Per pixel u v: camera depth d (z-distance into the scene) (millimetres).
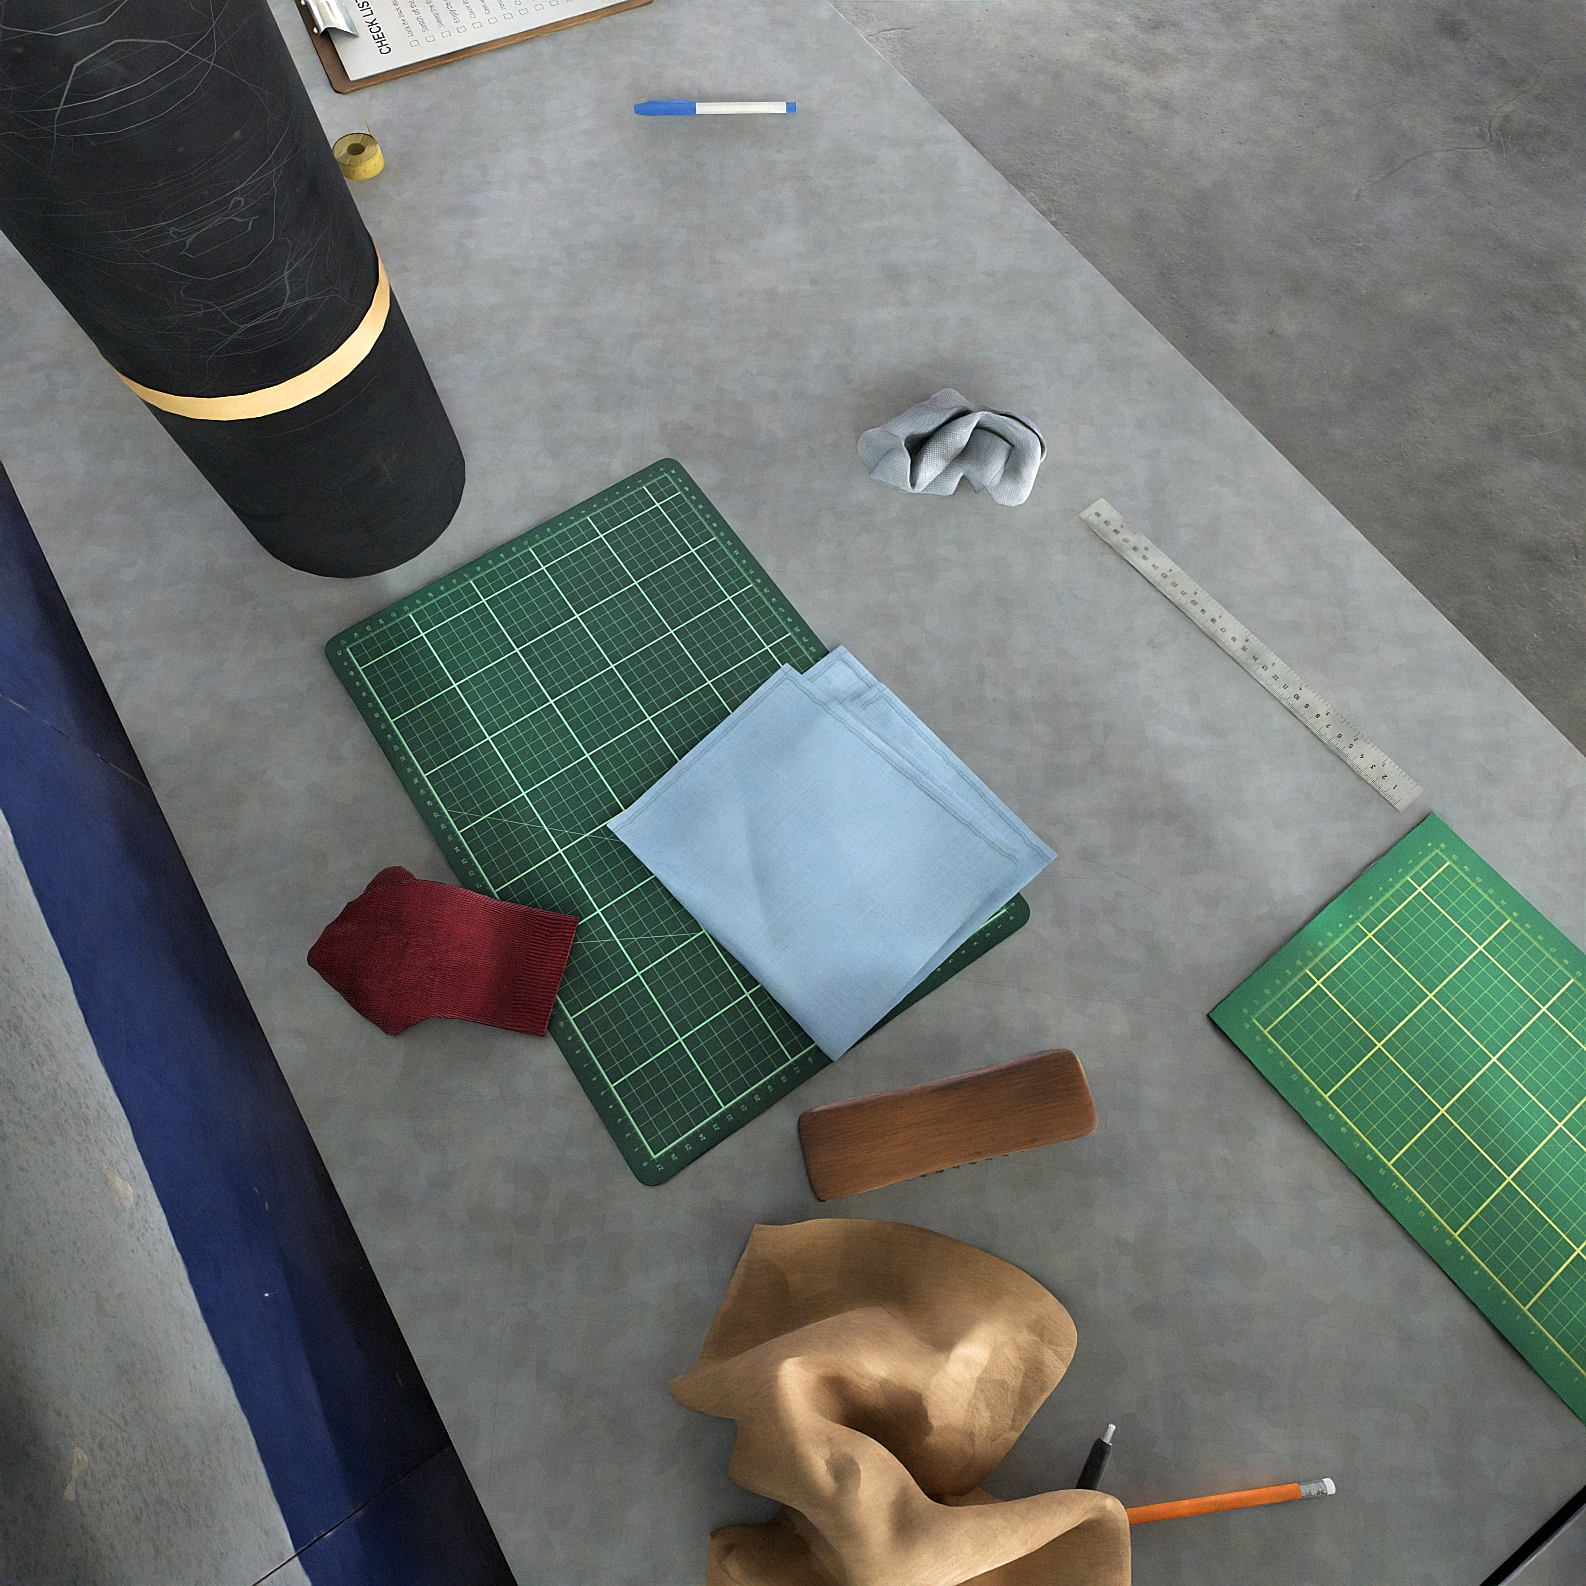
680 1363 593
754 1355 548
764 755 723
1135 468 820
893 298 883
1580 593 1712
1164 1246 616
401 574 781
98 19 421
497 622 764
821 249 903
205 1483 794
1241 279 1958
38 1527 633
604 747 728
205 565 783
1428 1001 667
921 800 711
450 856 699
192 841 704
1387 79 2161
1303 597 779
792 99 971
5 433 827
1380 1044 657
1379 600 778
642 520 797
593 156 943
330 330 596
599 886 692
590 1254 613
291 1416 953
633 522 797
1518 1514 568
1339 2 2249
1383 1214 623
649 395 844
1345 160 2074
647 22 1009
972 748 732
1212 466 822
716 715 738
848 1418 557
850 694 743
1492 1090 647
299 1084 647
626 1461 575
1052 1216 622
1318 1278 610
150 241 501
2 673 1277
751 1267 594
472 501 806
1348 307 1934
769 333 868
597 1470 573
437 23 1000
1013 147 2082
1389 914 688
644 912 686
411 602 770
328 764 725
